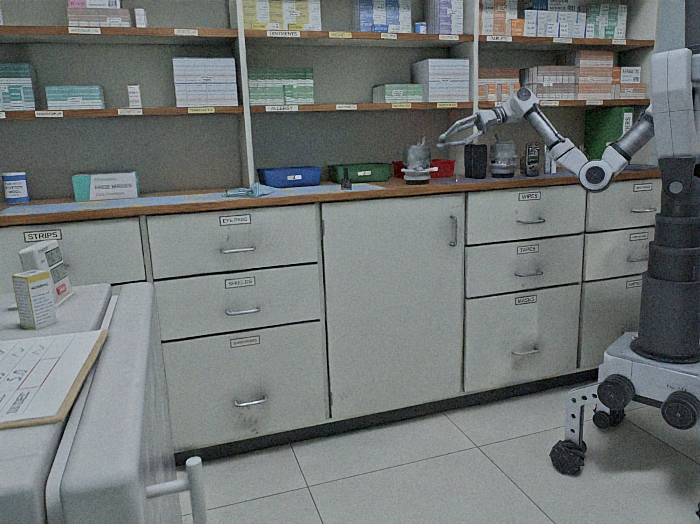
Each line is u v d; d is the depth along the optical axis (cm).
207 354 170.2
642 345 160.6
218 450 185.0
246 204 163.9
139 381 51.8
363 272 181.5
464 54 209.7
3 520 35.3
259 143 204.5
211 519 155.6
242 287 169.6
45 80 178.6
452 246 190.3
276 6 187.4
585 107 247.0
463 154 218.1
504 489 164.1
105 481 37.1
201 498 43.7
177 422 171.4
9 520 35.4
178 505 89.5
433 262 189.1
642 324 160.1
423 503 159.3
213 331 169.4
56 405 45.1
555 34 214.8
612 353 162.4
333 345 183.3
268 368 177.5
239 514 157.4
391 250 183.2
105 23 169.4
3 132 177.7
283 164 208.8
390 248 182.9
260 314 173.1
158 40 180.2
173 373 168.0
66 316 69.9
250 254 168.3
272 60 200.1
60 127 182.7
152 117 191.1
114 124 187.7
